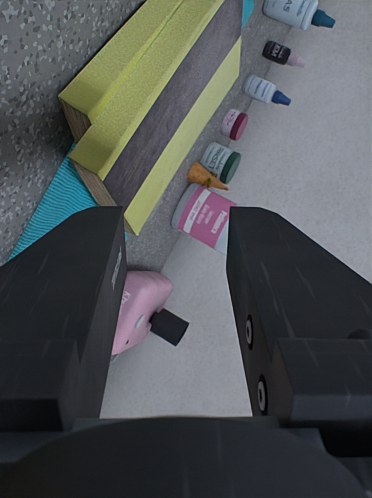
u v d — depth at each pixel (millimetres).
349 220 577
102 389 101
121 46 235
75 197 286
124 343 449
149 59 239
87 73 227
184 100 281
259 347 90
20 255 111
